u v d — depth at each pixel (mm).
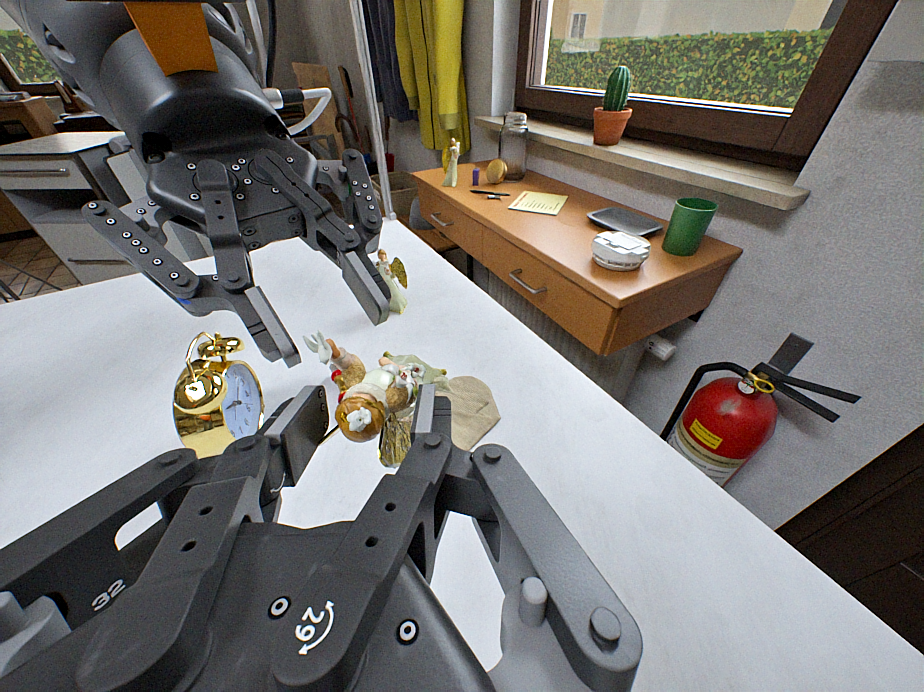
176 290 150
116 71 164
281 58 3466
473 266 1851
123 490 89
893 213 536
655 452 433
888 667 281
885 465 728
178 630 53
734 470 783
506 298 1423
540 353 575
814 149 588
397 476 88
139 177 1527
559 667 61
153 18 147
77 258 1667
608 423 467
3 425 486
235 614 63
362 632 55
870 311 594
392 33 1505
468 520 376
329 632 53
